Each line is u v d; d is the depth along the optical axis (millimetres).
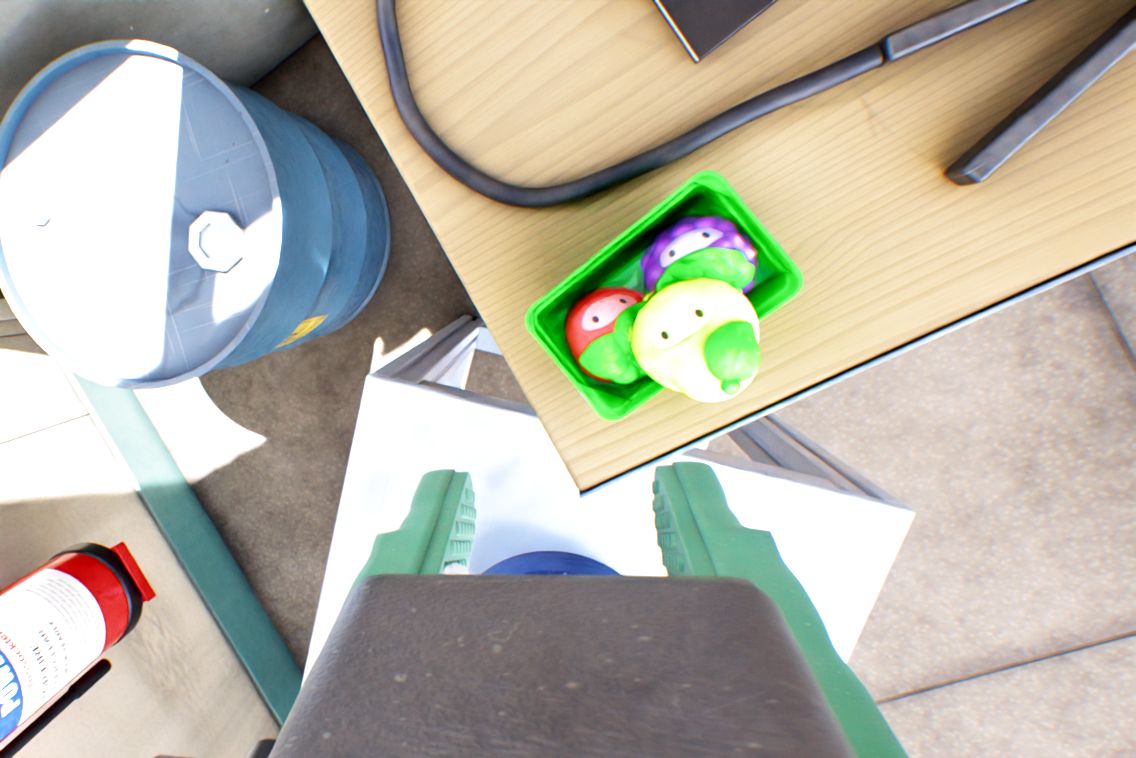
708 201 374
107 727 1106
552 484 614
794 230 396
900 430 1184
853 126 379
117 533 1327
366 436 649
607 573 599
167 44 1065
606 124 409
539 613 52
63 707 916
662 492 148
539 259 435
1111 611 1165
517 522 629
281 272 847
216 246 832
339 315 1264
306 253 911
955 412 1158
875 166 380
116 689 1155
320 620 704
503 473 623
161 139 829
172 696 1252
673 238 374
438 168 439
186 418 1538
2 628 836
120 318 895
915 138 373
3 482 1157
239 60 1227
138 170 845
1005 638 1212
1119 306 1077
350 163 1192
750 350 317
